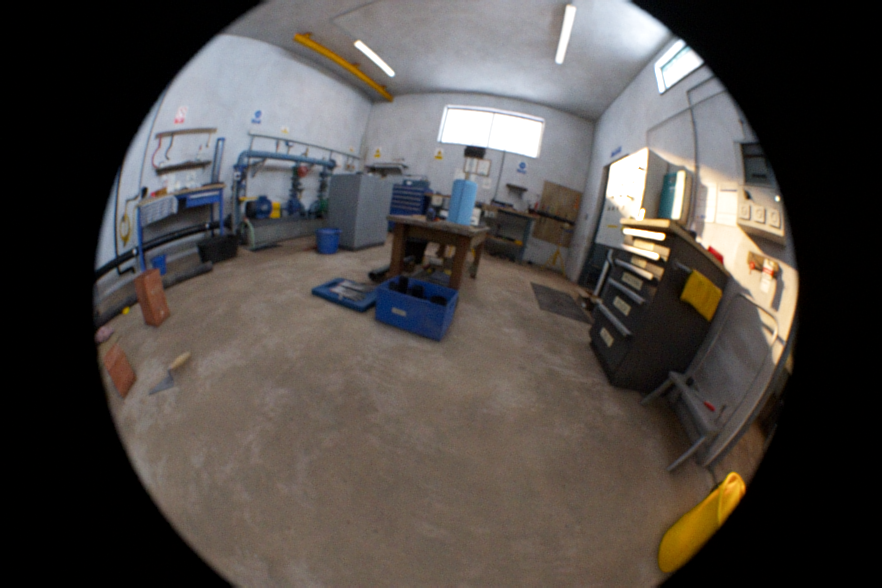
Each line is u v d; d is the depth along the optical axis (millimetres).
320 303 1099
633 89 970
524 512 347
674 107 479
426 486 405
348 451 444
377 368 764
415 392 699
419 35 1276
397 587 144
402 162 3711
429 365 843
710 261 468
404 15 825
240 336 670
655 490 291
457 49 1579
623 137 1580
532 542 262
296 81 1540
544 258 3836
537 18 617
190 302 693
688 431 475
